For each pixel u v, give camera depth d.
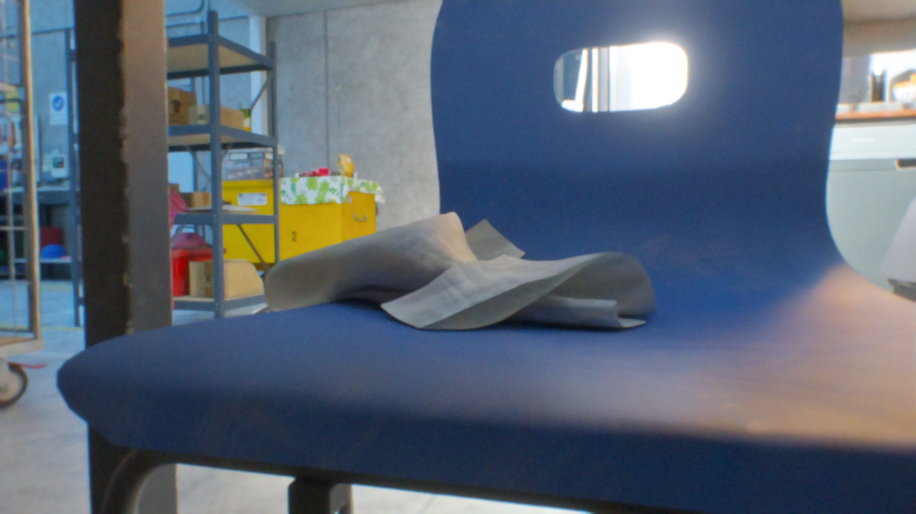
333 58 5.380
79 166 0.390
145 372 0.212
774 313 0.406
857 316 0.371
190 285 3.010
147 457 0.299
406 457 0.173
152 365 0.218
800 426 0.159
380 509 1.062
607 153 0.575
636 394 0.186
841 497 0.144
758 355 0.259
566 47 0.605
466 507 1.068
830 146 0.505
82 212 0.390
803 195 0.506
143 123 0.393
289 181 4.464
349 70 5.340
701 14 0.573
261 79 5.483
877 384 0.192
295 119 5.517
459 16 0.628
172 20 5.860
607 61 2.142
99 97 0.382
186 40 2.842
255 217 3.109
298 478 0.281
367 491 1.135
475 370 0.218
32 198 1.694
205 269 2.982
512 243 0.566
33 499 1.111
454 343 0.285
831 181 1.980
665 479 0.155
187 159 5.997
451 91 0.613
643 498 0.154
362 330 0.315
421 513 1.046
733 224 0.522
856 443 0.150
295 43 5.484
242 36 5.641
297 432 0.184
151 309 0.401
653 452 0.159
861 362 0.232
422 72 5.145
